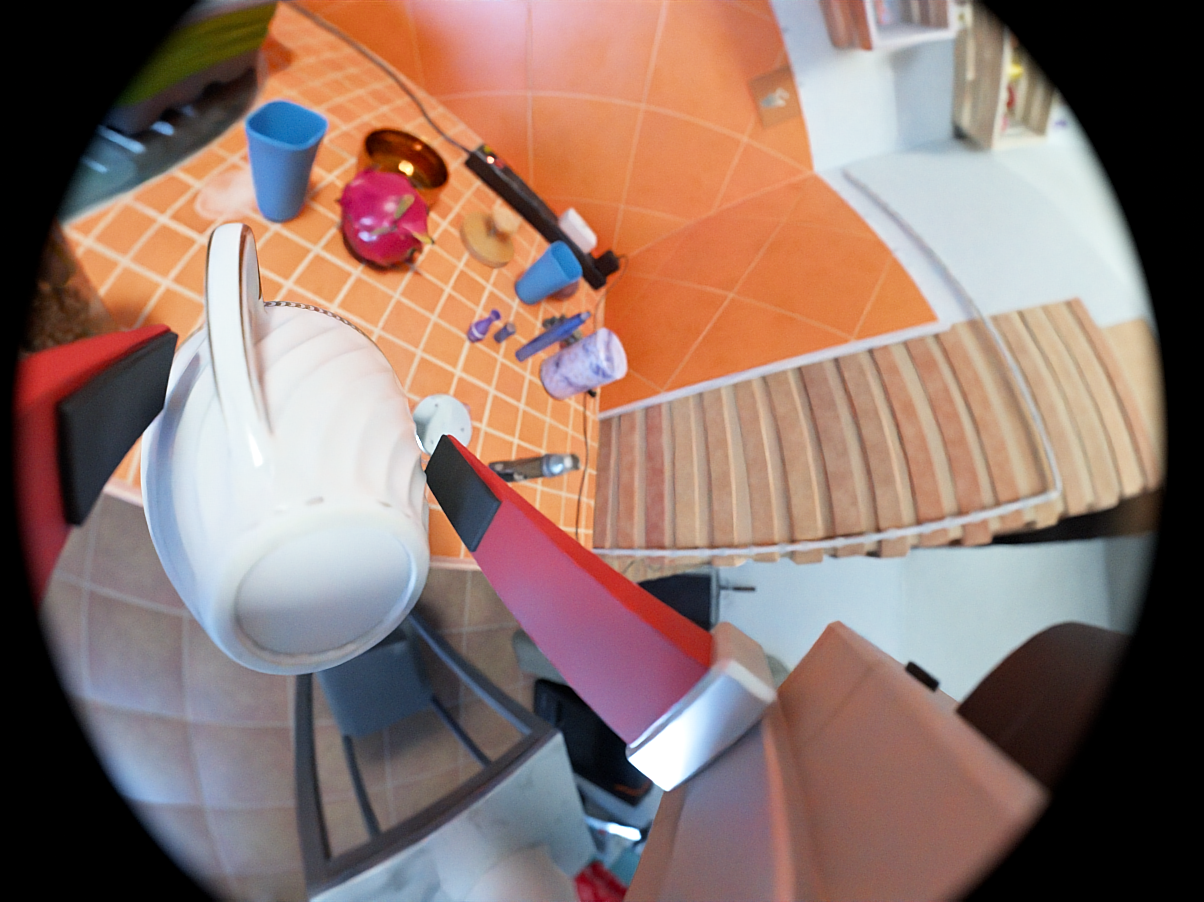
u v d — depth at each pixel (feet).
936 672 1.425
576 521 1.408
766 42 0.510
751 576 3.716
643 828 2.183
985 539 0.376
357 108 0.564
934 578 1.911
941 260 0.575
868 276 0.832
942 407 0.579
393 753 1.966
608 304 2.038
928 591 1.918
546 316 1.493
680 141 1.176
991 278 0.403
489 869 0.423
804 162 1.069
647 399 1.501
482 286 1.145
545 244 1.600
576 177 1.478
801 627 2.957
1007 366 0.377
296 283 0.520
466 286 1.071
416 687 2.046
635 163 1.358
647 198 1.589
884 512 0.668
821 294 0.988
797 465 0.939
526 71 0.823
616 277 2.097
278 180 0.319
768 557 0.914
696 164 1.299
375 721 1.592
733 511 1.063
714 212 1.604
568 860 0.680
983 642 1.093
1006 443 0.371
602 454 1.647
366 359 0.186
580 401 1.621
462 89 0.868
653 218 1.735
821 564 3.090
